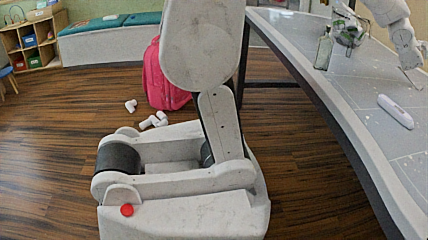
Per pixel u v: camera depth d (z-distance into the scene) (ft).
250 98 5.834
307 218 3.186
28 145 4.183
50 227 2.762
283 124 5.043
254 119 5.167
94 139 4.517
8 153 3.889
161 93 5.027
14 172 3.502
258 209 2.071
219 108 1.799
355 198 3.367
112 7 7.217
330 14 6.204
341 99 1.580
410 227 0.721
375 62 2.353
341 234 2.839
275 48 2.726
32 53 7.275
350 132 1.334
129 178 2.068
